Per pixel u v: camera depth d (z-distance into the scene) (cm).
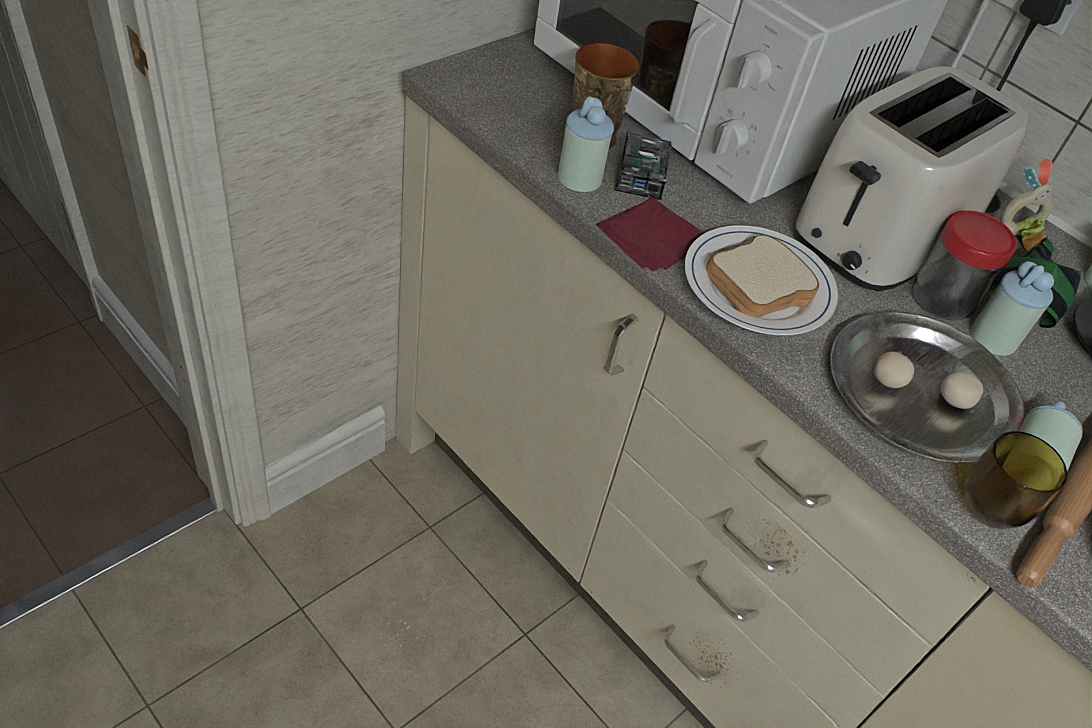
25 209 239.7
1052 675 104.2
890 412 111.7
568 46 143.3
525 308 149.7
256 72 127.4
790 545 127.2
